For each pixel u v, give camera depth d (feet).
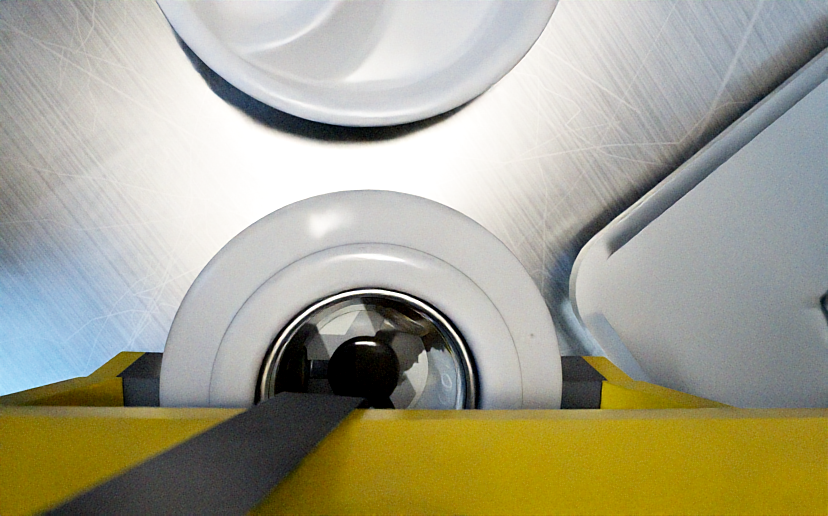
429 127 0.487
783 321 0.530
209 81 0.462
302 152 0.475
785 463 0.185
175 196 0.463
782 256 0.526
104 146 0.454
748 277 0.523
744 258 0.521
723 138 0.463
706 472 0.178
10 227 0.448
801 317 0.532
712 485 0.171
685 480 0.173
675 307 0.515
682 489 0.168
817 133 0.525
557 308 0.510
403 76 0.467
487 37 0.458
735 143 0.464
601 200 0.510
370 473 0.173
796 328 0.532
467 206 0.495
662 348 0.515
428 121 0.487
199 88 0.461
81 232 0.455
